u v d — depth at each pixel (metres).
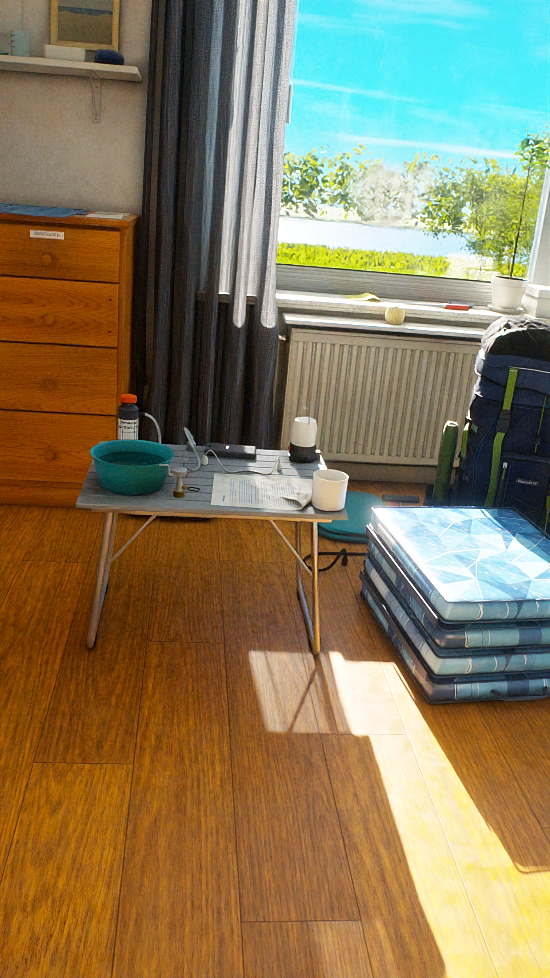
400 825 1.457
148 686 1.795
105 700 1.732
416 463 3.081
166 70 2.485
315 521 1.817
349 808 1.488
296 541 2.245
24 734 1.602
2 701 1.695
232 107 2.700
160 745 1.610
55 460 2.606
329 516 1.787
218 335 2.973
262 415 2.914
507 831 1.464
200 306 2.933
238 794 1.498
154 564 2.365
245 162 2.602
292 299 2.915
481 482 2.385
